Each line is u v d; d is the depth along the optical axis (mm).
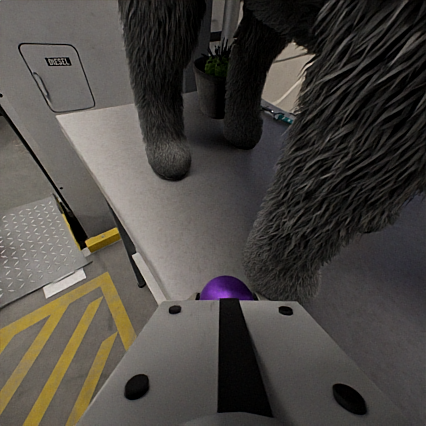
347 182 109
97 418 54
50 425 743
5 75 749
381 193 104
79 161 1041
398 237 300
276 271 191
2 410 762
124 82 942
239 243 271
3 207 1251
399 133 86
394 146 91
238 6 579
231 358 61
